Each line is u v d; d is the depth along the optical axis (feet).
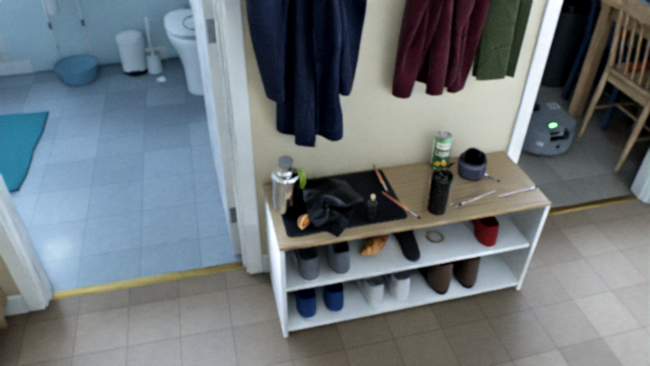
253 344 6.255
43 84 11.363
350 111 5.999
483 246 6.409
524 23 5.572
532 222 6.399
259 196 6.414
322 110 5.582
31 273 6.257
